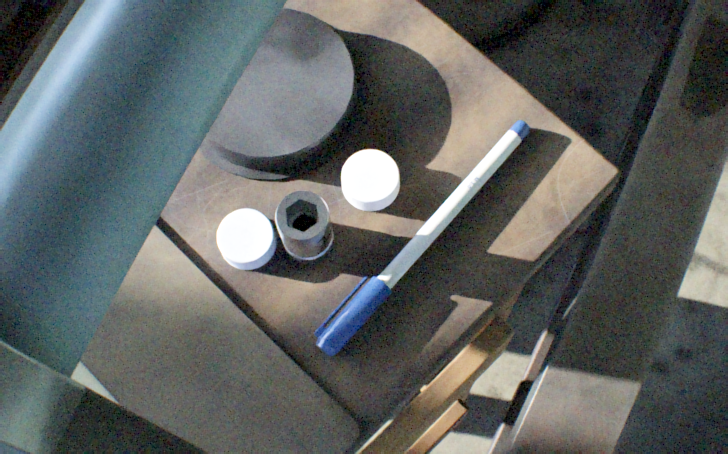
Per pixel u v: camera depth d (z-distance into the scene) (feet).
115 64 0.422
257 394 1.384
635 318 2.277
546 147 1.511
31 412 0.390
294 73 1.508
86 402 0.457
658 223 2.355
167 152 0.437
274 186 1.501
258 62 1.517
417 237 1.438
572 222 1.470
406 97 1.545
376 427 1.383
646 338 2.260
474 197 1.486
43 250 0.400
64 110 0.412
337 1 1.609
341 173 1.505
